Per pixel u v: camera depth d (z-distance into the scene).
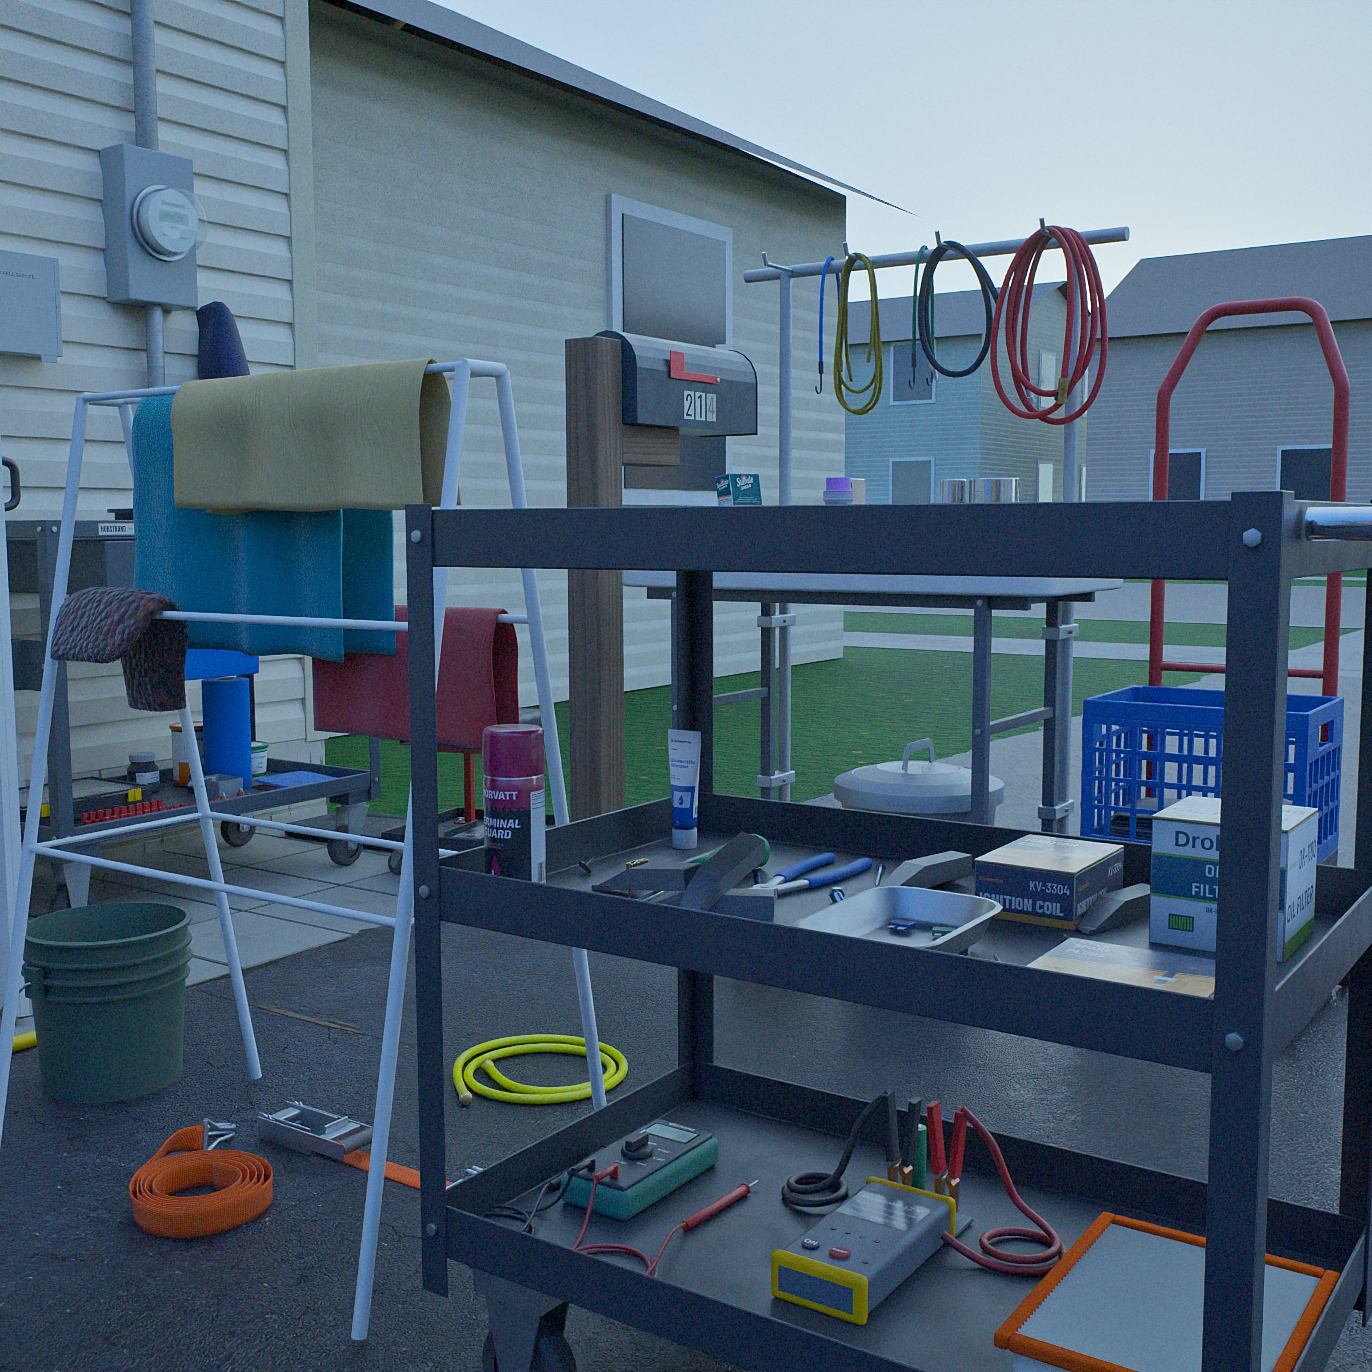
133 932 2.337
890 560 1.039
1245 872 0.918
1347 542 1.062
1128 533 0.943
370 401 1.613
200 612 1.883
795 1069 2.274
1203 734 2.682
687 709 1.665
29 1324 1.555
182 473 1.788
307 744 4.213
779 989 2.665
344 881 3.491
